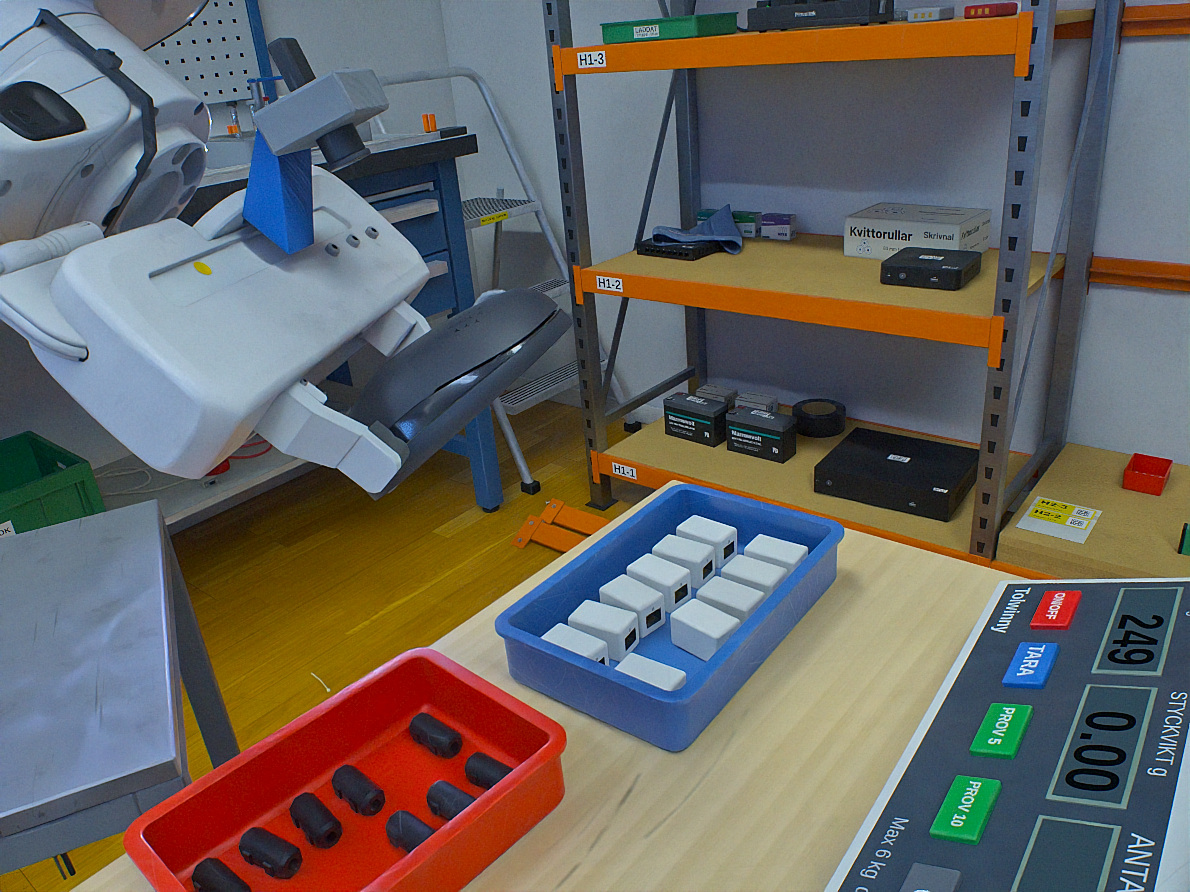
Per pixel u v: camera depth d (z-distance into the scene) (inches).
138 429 10.74
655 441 87.41
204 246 12.60
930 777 14.59
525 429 107.62
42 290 10.61
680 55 64.56
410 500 93.31
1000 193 72.29
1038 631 17.40
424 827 15.97
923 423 84.18
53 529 31.30
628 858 15.85
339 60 94.37
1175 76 61.90
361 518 90.59
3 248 10.62
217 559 85.42
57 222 12.40
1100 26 61.56
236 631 74.31
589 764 17.99
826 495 74.94
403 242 17.15
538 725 16.88
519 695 20.06
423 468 100.09
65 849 20.09
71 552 29.67
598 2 89.37
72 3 12.73
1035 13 49.63
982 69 69.67
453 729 18.44
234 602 78.35
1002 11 56.88
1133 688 14.82
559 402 114.30
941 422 82.99
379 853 16.18
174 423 10.61
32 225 11.77
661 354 101.32
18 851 19.62
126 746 20.84
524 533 83.64
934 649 20.29
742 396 91.80
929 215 71.81
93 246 10.97
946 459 73.70
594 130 95.60
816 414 85.20
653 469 81.93
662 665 19.00
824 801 16.63
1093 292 70.61
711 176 88.72
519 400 92.53
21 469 72.74
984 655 17.28
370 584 79.27
